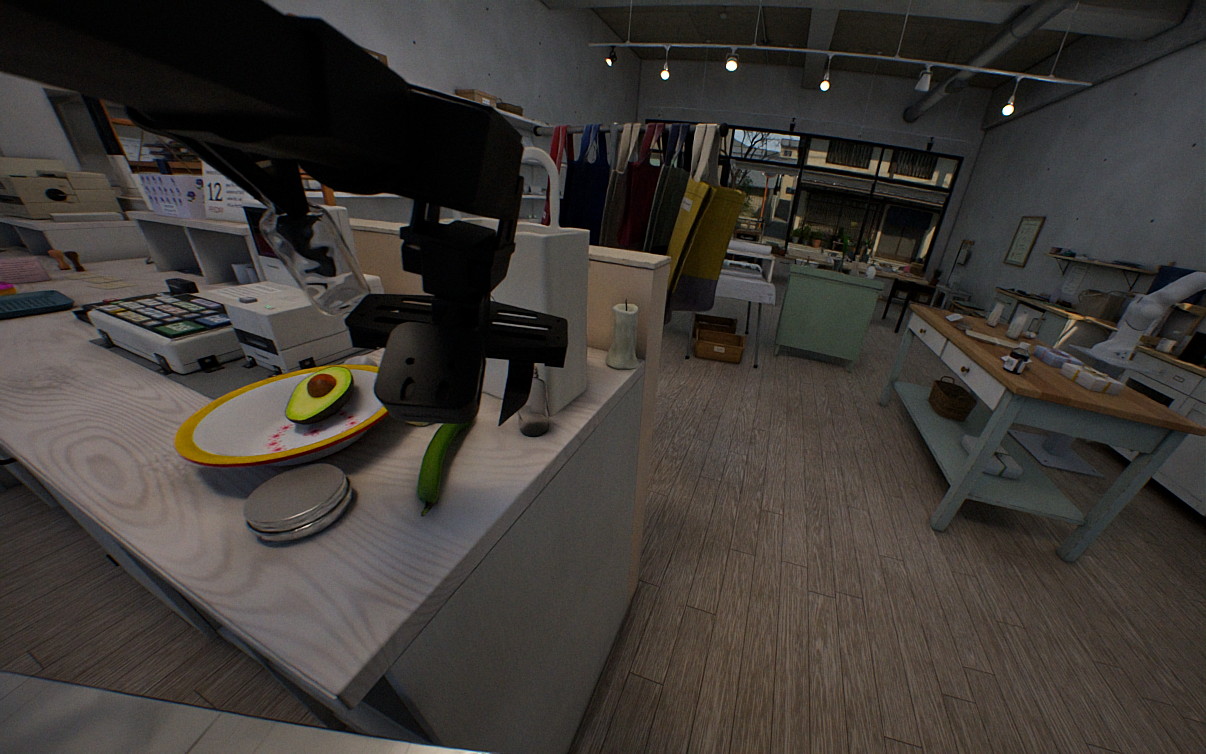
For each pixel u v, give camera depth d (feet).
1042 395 3.901
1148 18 8.012
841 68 18.471
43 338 1.686
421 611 0.854
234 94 0.190
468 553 1.007
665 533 4.705
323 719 2.264
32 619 2.596
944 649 3.541
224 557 0.848
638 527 3.307
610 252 2.302
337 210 2.053
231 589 0.783
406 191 0.403
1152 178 8.535
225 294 2.094
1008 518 5.472
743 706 2.982
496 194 0.460
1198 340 6.038
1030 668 3.381
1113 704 3.081
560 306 1.531
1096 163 10.479
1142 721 2.951
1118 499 4.170
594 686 2.967
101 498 0.925
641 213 3.082
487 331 0.827
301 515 0.912
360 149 0.290
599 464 1.958
